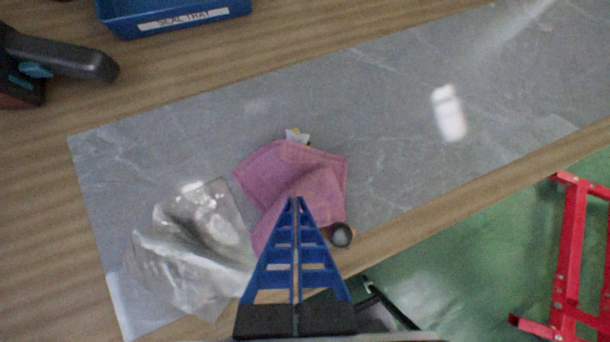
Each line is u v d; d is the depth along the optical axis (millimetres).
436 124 309
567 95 341
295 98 294
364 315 781
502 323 1043
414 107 310
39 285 231
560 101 337
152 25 276
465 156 304
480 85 327
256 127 282
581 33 366
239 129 279
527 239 1130
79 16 287
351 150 289
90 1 292
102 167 255
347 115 297
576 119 334
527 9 363
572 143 329
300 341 89
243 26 308
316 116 293
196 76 289
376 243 274
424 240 1075
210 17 293
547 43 355
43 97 258
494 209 1140
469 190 299
